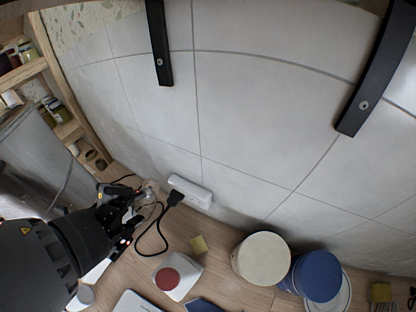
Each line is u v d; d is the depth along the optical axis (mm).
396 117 55
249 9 68
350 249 196
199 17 85
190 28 95
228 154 186
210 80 125
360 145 87
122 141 364
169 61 125
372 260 181
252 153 164
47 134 163
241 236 386
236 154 179
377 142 76
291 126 117
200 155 219
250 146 158
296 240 277
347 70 63
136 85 177
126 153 421
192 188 289
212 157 207
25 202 107
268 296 255
